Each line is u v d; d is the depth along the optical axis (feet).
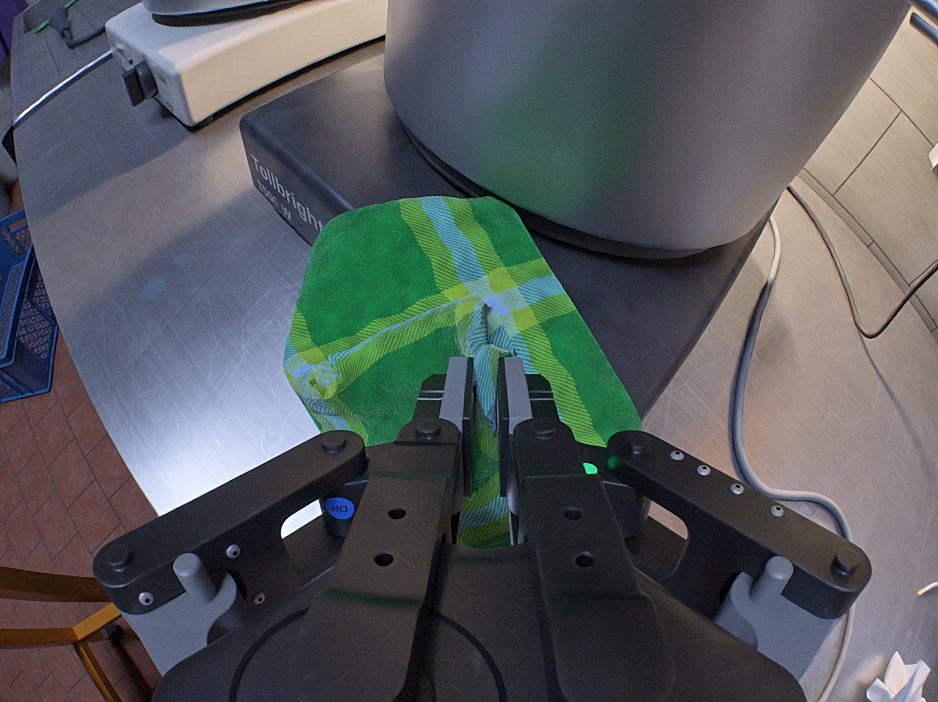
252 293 0.789
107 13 1.445
